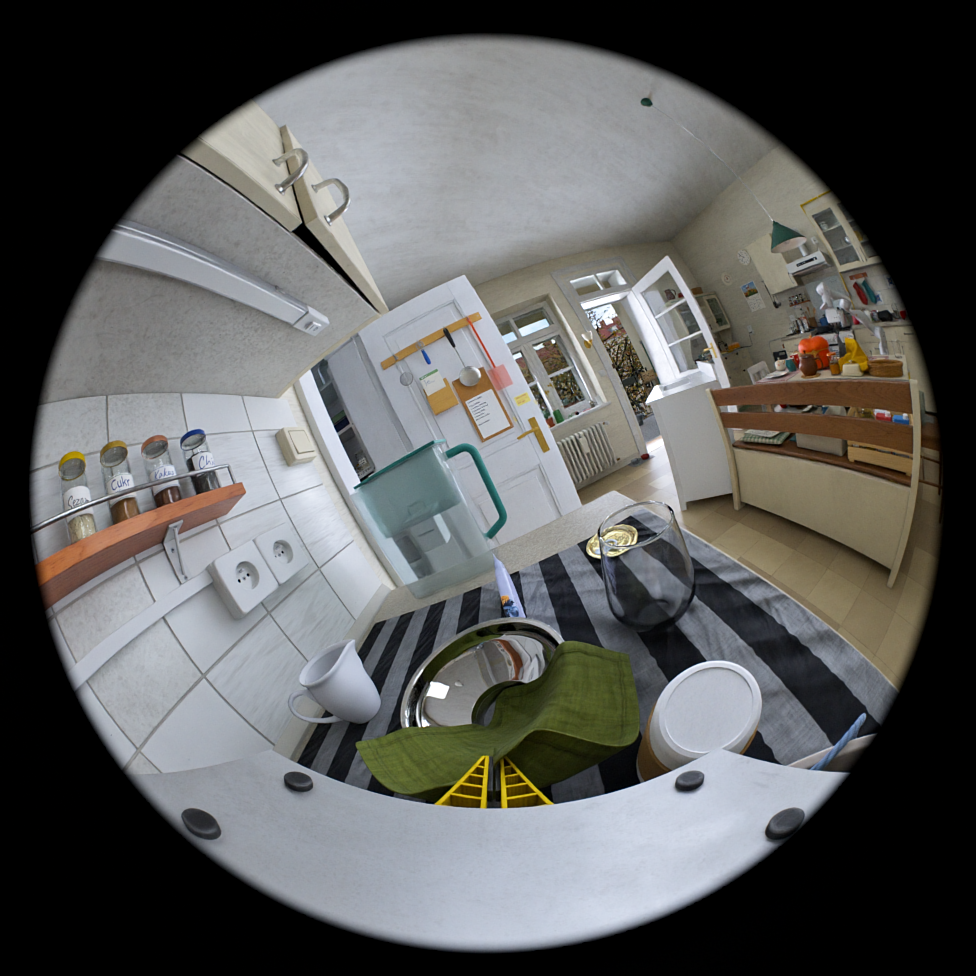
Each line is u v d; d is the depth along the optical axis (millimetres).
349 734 196
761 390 721
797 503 717
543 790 98
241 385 327
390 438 1331
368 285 318
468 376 1193
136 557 98
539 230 1894
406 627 403
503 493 1364
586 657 149
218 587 203
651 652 170
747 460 1059
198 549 200
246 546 257
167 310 83
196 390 233
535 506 1380
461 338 1195
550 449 1312
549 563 398
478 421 1278
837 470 405
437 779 88
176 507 145
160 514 121
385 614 485
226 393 308
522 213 1555
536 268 2650
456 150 668
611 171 941
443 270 2162
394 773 88
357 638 413
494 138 598
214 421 275
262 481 364
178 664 101
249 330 233
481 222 1570
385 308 412
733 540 1090
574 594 301
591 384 3228
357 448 1701
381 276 1816
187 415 217
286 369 394
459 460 1334
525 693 183
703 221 1426
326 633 362
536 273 2671
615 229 2008
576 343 2955
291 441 443
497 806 94
